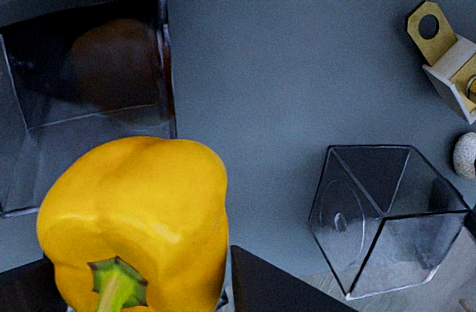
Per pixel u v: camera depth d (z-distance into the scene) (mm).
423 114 242
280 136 237
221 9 168
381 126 245
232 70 197
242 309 67
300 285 65
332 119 234
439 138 263
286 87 211
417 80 219
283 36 185
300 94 216
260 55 192
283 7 172
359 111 233
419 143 264
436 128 255
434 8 162
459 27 187
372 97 226
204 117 216
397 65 208
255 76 202
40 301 86
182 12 166
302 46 192
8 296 74
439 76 188
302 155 253
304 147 248
